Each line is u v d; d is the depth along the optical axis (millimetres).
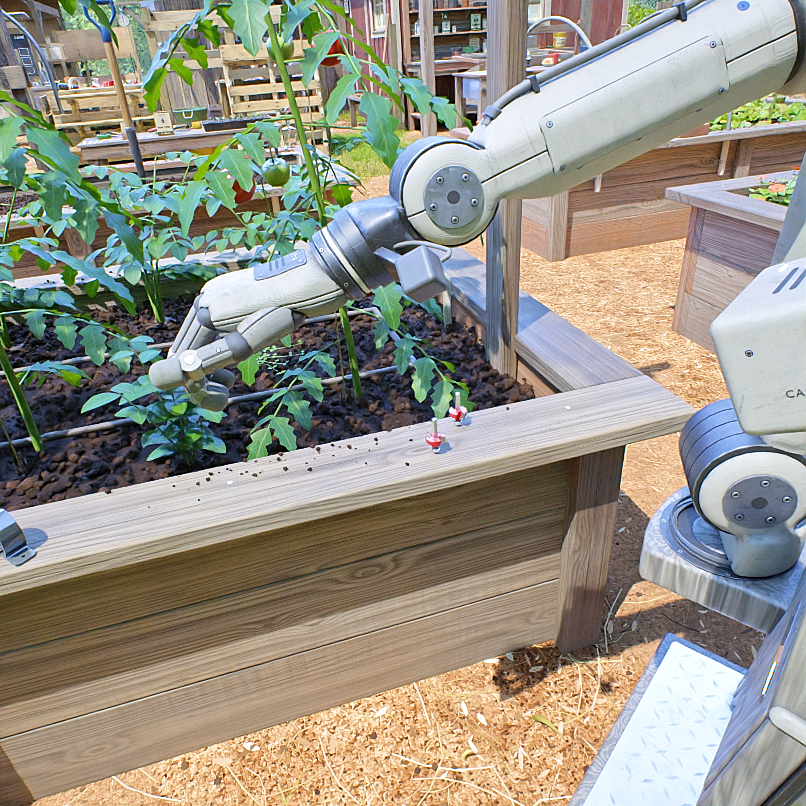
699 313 2502
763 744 470
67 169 811
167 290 1928
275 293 447
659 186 3591
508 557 1193
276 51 962
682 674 1074
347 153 7321
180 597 1009
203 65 1116
